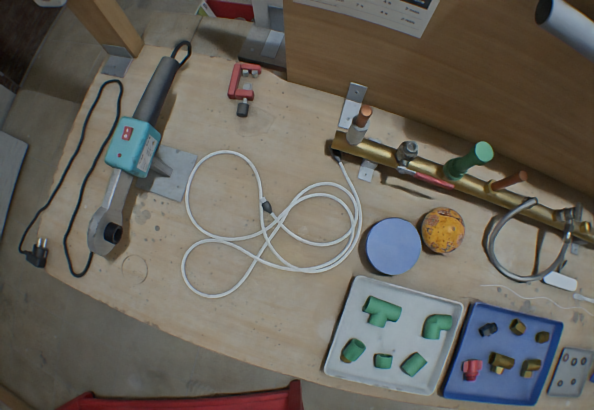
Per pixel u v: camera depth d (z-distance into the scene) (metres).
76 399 1.180
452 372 0.561
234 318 0.610
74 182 0.649
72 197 0.644
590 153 0.479
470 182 0.576
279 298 0.615
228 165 0.650
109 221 0.480
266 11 0.652
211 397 1.329
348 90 0.628
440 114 0.598
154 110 0.499
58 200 0.643
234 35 1.033
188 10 1.597
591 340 0.586
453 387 0.581
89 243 0.452
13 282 1.396
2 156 1.269
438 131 0.658
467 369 0.573
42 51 1.590
